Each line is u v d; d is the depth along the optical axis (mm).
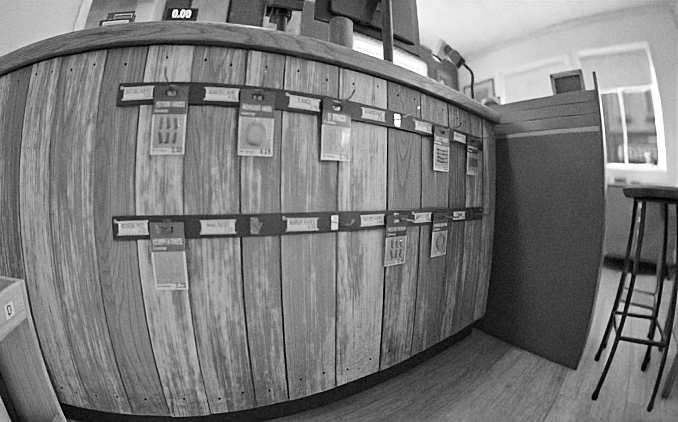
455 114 855
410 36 915
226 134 501
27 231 242
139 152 408
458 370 840
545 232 825
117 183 387
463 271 923
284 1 536
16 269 211
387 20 768
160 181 436
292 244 588
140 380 403
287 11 593
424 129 765
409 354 797
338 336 660
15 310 131
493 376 759
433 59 3775
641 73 1246
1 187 176
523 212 925
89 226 353
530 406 555
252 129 518
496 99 1038
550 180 802
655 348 401
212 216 491
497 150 1041
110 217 380
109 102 361
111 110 366
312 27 2763
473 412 614
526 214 911
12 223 207
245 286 536
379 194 701
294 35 536
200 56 457
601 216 593
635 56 1272
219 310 507
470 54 3783
